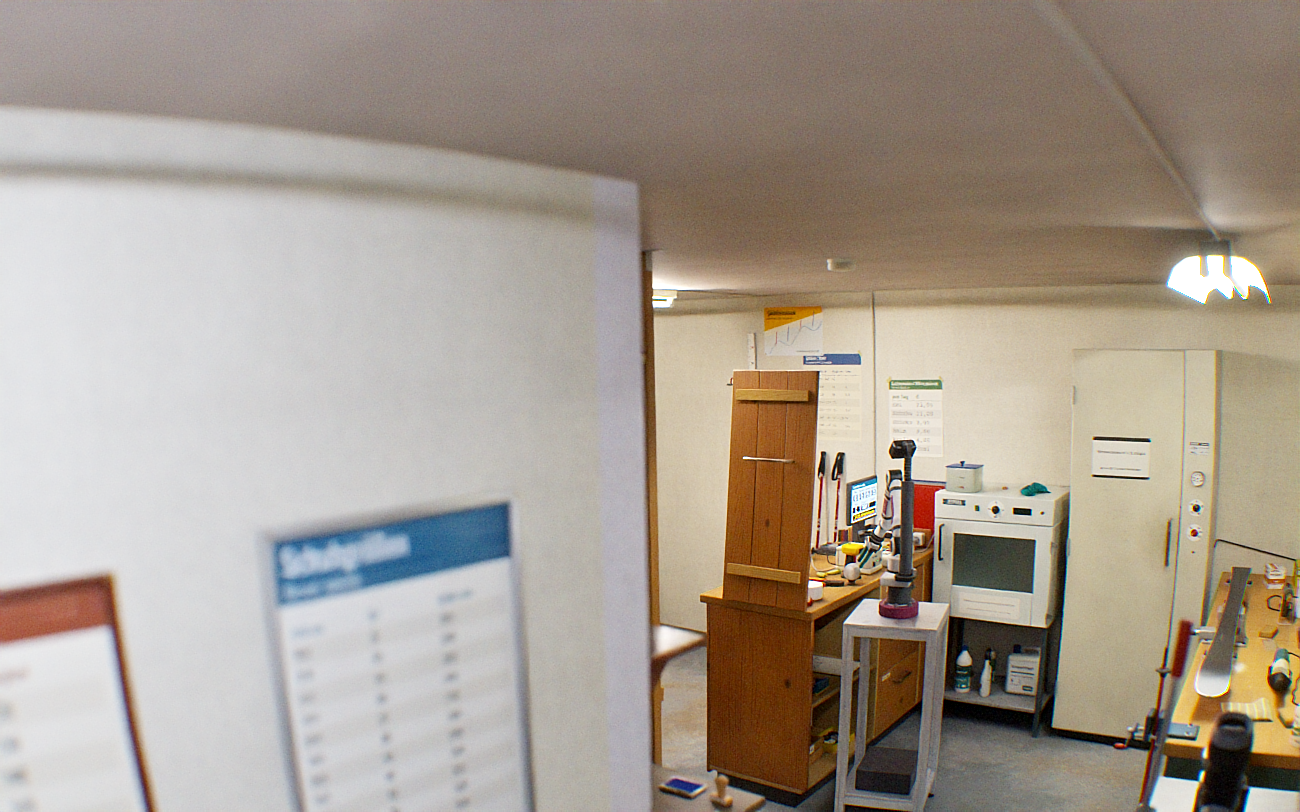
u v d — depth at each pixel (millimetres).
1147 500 3987
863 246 2820
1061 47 818
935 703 3860
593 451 1609
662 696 3060
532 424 1498
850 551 4294
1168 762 2338
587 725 1615
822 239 2635
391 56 867
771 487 3921
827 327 5581
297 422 1170
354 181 1221
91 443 949
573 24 808
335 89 965
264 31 750
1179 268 2207
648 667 1742
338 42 807
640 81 1009
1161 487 3937
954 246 2774
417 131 1200
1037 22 754
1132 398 4013
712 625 4134
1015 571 4870
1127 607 4067
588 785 1620
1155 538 3965
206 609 1067
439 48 855
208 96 928
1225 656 2568
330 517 1212
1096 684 4176
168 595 1027
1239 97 899
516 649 1470
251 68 852
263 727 1125
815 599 3952
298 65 863
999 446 4921
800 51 894
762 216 2152
